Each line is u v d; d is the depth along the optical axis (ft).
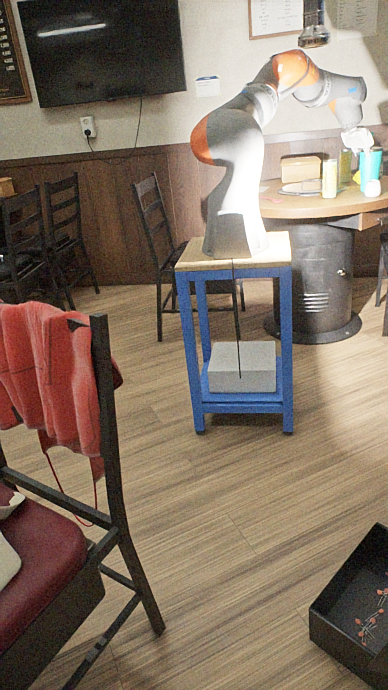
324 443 5.681
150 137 9.989
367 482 5.052
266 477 5.267
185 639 3.752
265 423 6.145
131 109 9.805
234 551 4.442
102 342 2.663
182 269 5.069
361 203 6.350
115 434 2.896
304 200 6.876
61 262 10.295
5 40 9.607
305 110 9.236
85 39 9.148
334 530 4.542
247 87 5.176
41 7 9.036
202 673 3.515
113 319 9.784
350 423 5.972
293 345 7.986
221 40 8.959
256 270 4.966
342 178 7.827
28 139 10.476
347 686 3.344
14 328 3.030
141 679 3.520
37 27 9.205
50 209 9.177
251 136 4.711
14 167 10.832
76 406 2.861
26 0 9.032
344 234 7.398
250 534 4.598
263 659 3.561
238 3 8.648
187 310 5.281
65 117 10.118
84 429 2.895
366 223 6.574
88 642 3.808
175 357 8.020
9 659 2.478
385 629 3.657
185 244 8.733
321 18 6.502
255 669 3.504
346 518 4.655
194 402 5.837
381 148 6.683
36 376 3.192
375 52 8.609
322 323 7.956
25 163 10.723
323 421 6.062
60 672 3.622
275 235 5.832
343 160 7.698
